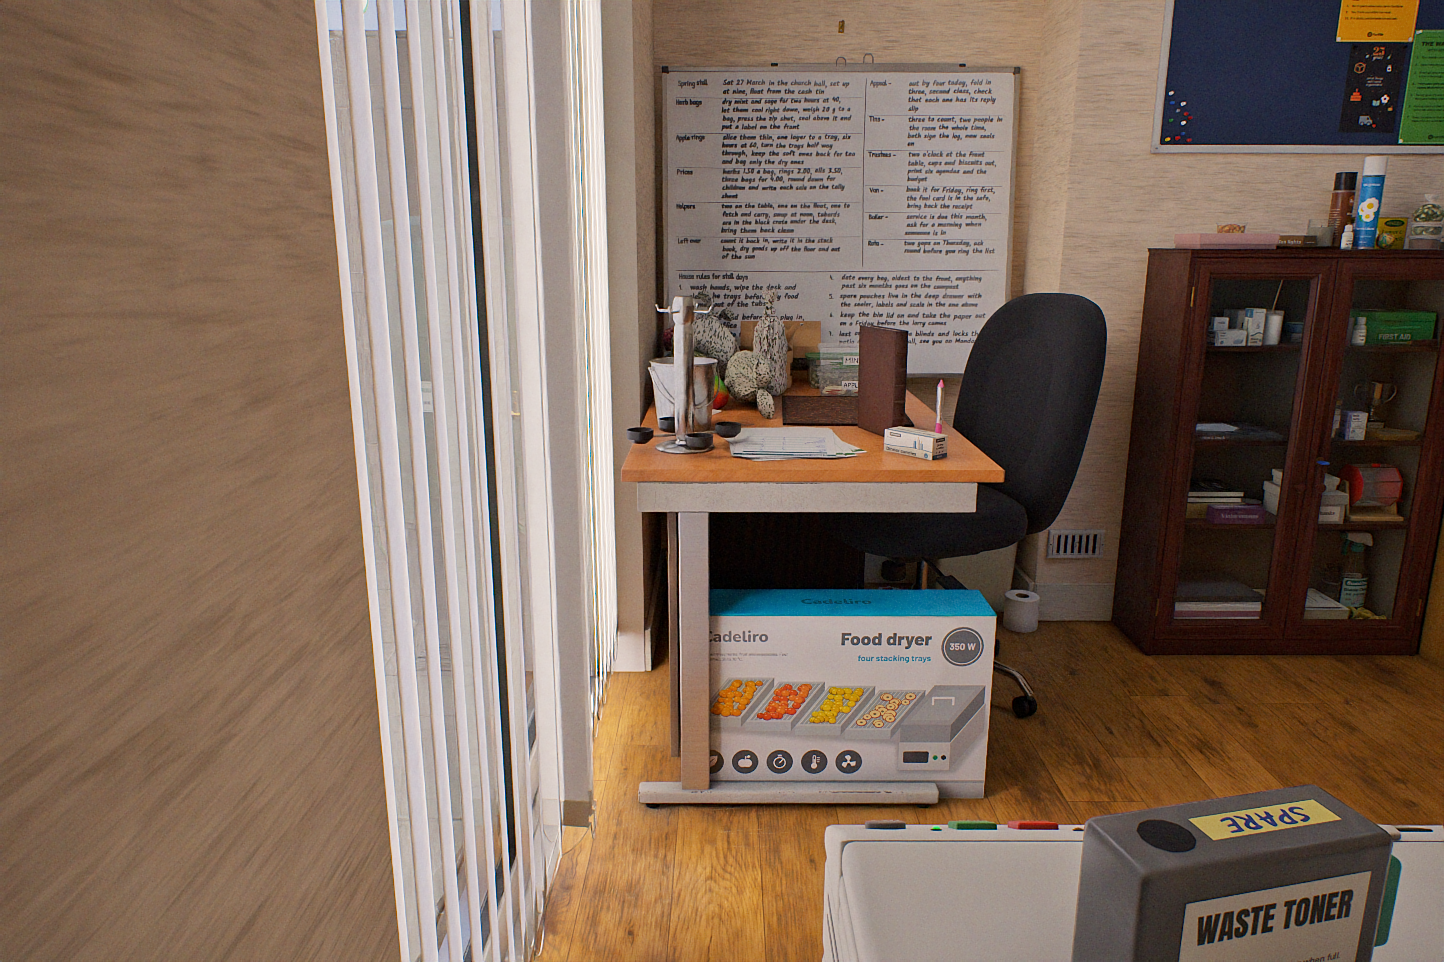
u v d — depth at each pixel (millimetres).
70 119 326
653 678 2644
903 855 426
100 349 342
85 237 334
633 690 2573
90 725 337
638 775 2166
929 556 2267
